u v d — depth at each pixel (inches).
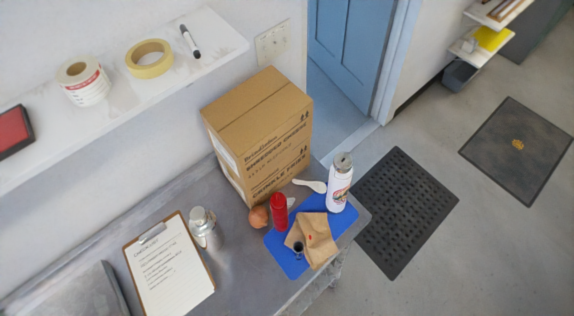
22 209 30.76
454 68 109.72
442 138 93.91
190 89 36.87
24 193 29.97
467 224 78.33
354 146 92.91
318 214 41.10
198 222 33.95
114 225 39.65
